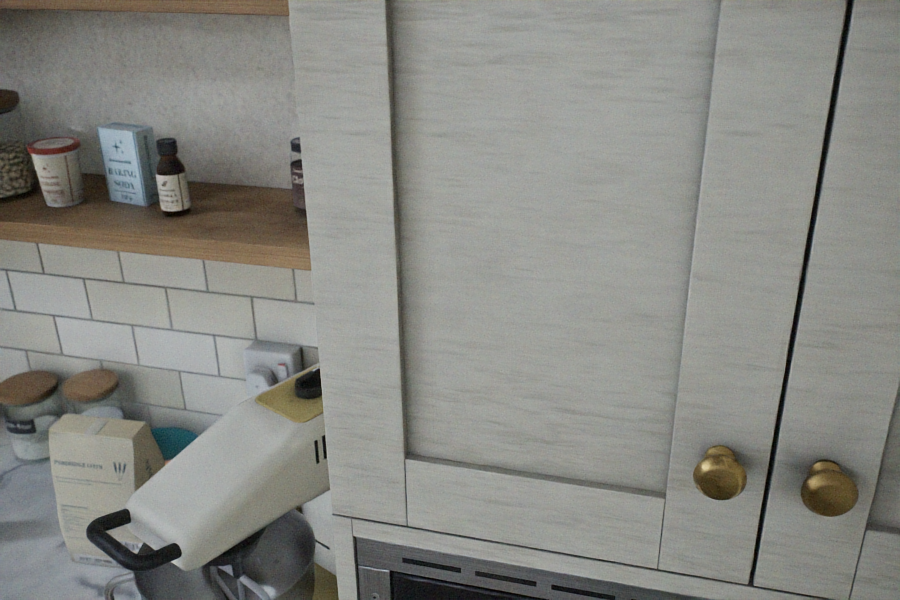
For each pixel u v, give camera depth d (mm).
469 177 582
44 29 1298
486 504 682
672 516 641
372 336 645
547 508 668
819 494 566
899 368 551
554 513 668
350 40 557
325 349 661
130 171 1217
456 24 543
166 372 1499
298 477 1008
